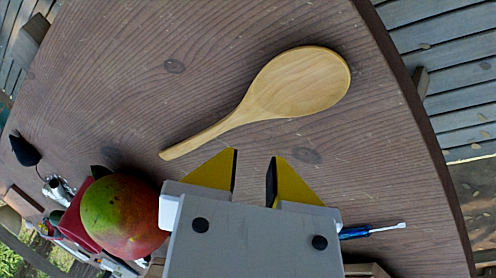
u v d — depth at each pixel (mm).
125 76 269
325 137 245
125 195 346
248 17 187
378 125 217
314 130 244
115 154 396
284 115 223
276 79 209
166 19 207
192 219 118
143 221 353
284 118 245
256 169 310
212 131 262
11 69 1925
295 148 267
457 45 869
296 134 254
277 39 193
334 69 189
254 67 217
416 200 264
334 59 180
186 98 265
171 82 256
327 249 120
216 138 294
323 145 253
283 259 113
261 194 343
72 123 376
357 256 386
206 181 155
